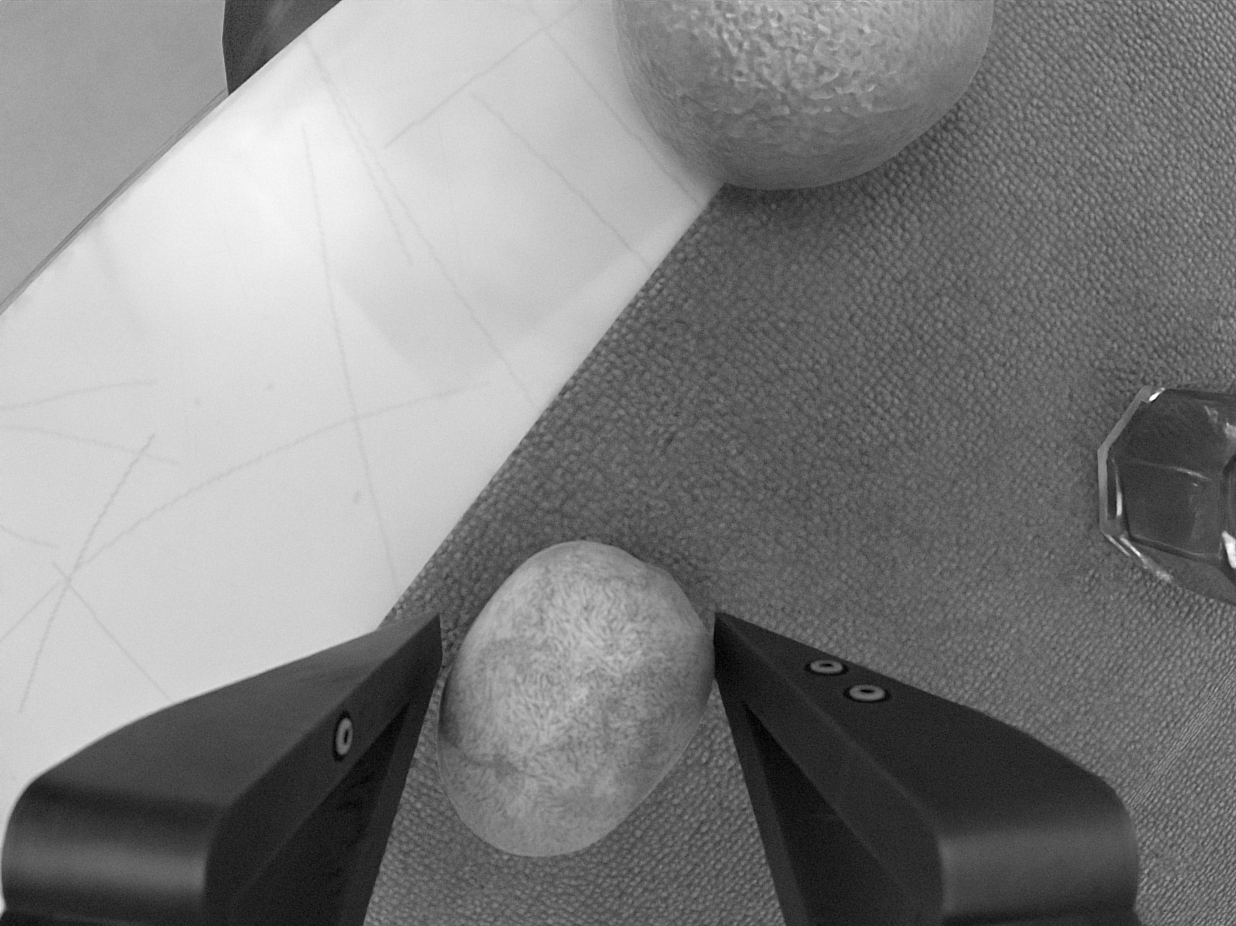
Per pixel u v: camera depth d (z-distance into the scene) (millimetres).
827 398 161
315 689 99
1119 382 166
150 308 149
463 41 147
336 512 157
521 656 120
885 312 160
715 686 167
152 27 794
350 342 153
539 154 151
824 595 166
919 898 71
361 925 104
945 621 170
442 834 166
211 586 156
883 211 157
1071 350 164
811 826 110
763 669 116
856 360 160
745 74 113
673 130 130
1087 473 168
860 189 156
